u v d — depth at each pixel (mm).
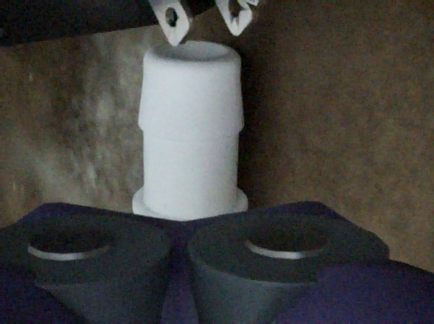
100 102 210
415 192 136
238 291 67
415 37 129
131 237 76
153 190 159
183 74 146
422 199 135
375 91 138
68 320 64
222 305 68
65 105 227
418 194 136
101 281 66
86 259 70
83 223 80
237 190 171
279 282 66
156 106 150
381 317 60
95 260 70
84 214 84
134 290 68
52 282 65
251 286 66
